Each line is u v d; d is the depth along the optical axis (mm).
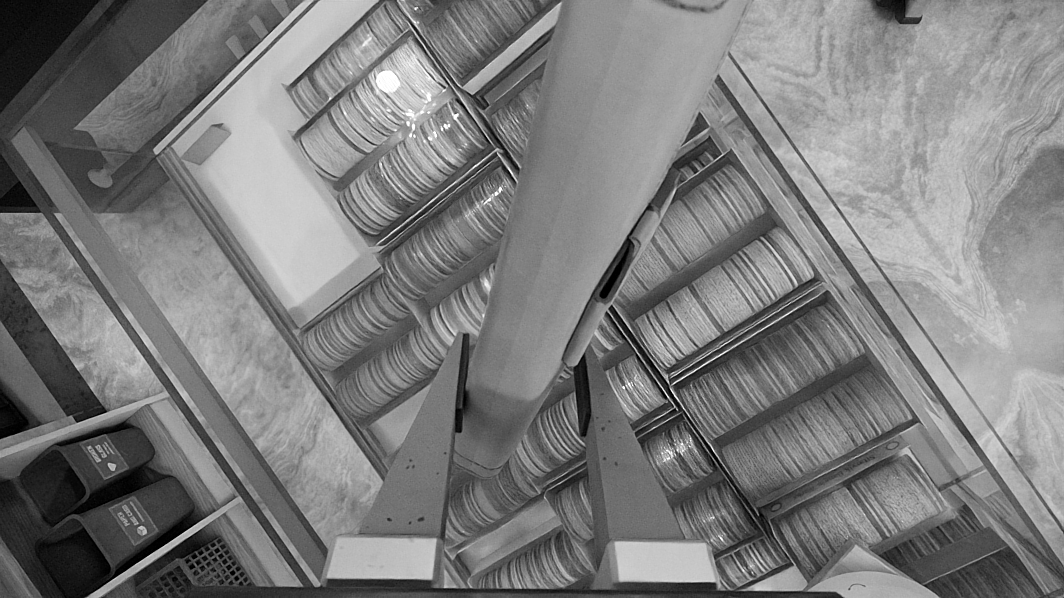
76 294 1828
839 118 1317
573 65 85
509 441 182
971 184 1282
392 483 143
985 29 1236
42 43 1042
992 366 1325
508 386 156
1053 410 1312
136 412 1723
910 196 1310
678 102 88
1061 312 1281
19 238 1843
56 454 1543
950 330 1332
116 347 1825
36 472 1558
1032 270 1281
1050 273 1275
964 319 1323
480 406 170
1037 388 1312
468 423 181
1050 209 1258
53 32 1035
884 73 1286
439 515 137
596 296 133
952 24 1247
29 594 1249
